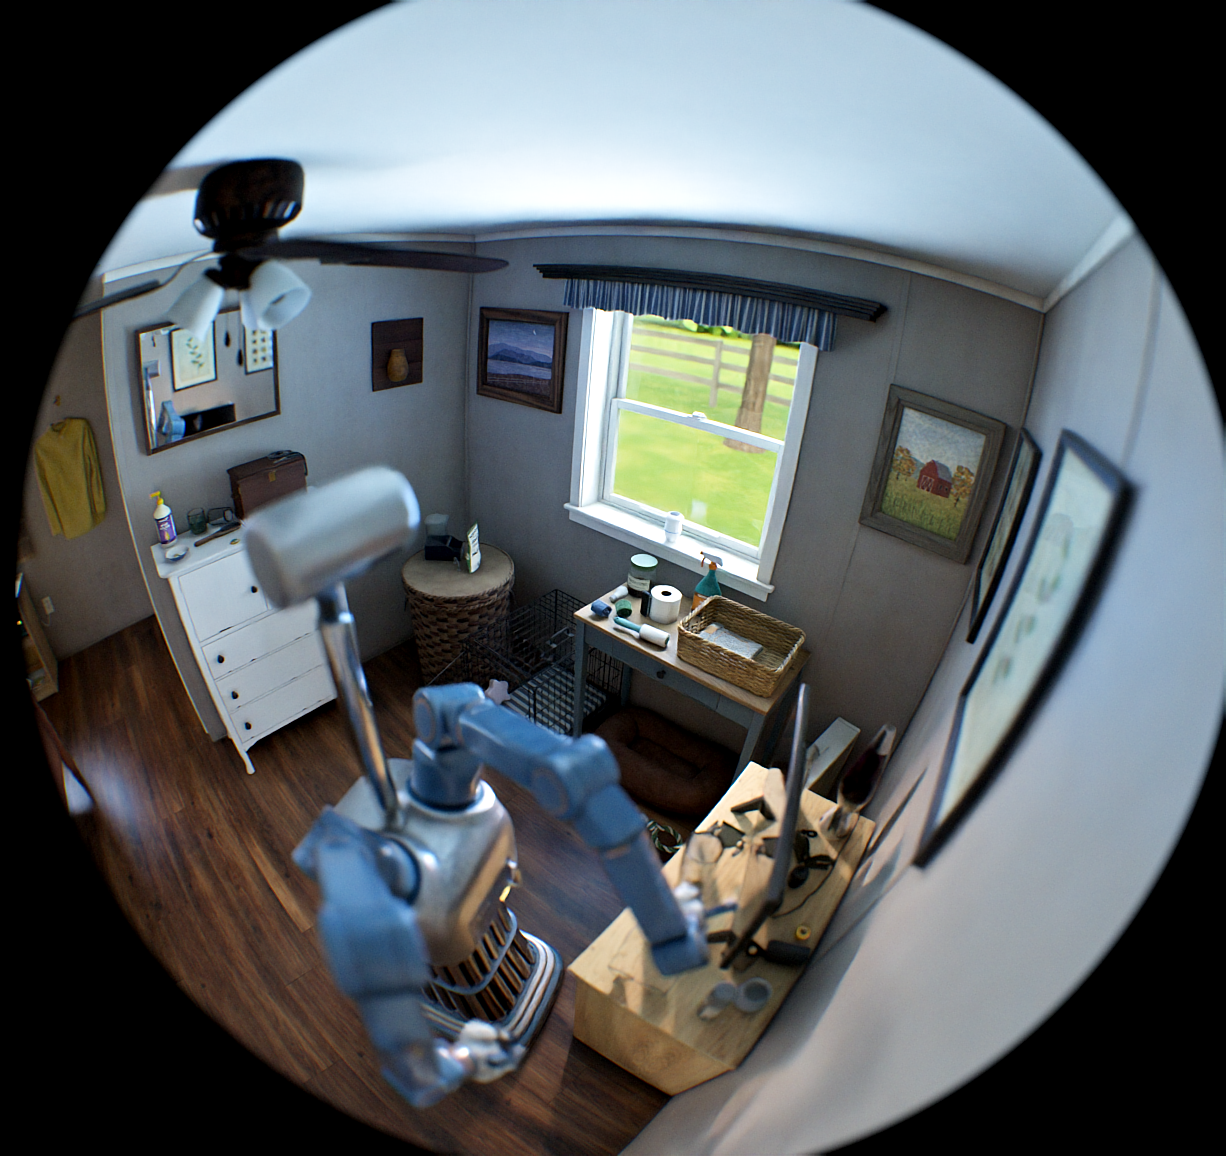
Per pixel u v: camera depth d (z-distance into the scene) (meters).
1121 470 0.342
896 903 0.568
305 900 1.501
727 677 1.821
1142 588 0.250
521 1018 1.162
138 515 1.470
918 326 1.381
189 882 1.356
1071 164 0.288
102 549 2.277
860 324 1.494
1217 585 0.145
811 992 0.671
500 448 2.702
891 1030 0.285
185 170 0.449
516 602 3.058
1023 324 1.164
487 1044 0.531
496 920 1.074
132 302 1.128
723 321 1.699
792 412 1.741
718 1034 0.753
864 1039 0.321
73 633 2.158
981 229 0.703
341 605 0.648
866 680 1.914
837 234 1.257
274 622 1.898
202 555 1.545
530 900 1.730
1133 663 0.233
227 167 0.506
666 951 0.621
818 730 2.121
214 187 0.511
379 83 0.377
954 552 1.537
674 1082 0.966
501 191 1.172
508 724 0.800
